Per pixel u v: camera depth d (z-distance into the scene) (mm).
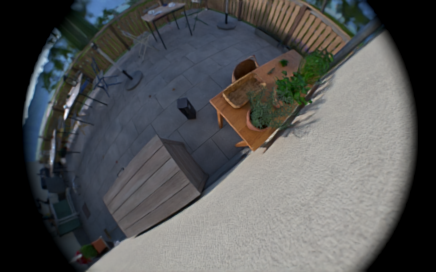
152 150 675
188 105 1017
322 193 110
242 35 1599
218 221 270
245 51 1508
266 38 1522
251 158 661
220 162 1242
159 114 1342
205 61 1470
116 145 1280
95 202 1085
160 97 1381
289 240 88
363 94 119
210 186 785
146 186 634
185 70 1447
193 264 129
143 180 641
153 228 592
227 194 428
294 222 111
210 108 1341
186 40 1588
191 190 635
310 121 362
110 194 609
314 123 318
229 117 575
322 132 234
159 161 664
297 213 122
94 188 1139
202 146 1271
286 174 247
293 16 838
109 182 1179
